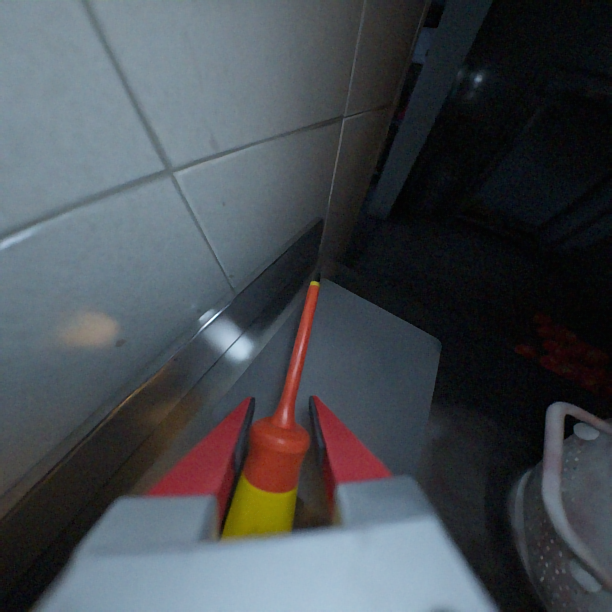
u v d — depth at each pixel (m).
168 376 0.122
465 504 0.127
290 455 0.070
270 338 0.190
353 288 0.239
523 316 0.993
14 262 0.052
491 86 1.051
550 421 0.087
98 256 0.070
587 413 0.088
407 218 1.491
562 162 1.098
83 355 0.083
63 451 0.085
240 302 0.155
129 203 0.070
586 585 0.061
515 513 0.125
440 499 0.128
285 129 0.119
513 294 1.088
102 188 0.062
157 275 0.096
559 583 0.075
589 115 0.745
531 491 0.113
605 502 0.071
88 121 0.051
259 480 0.067
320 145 0.163
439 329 0.213
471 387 0.177
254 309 0.186
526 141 1.127
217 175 0.096
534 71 0.926
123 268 0.080
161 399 0.128
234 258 0.142
